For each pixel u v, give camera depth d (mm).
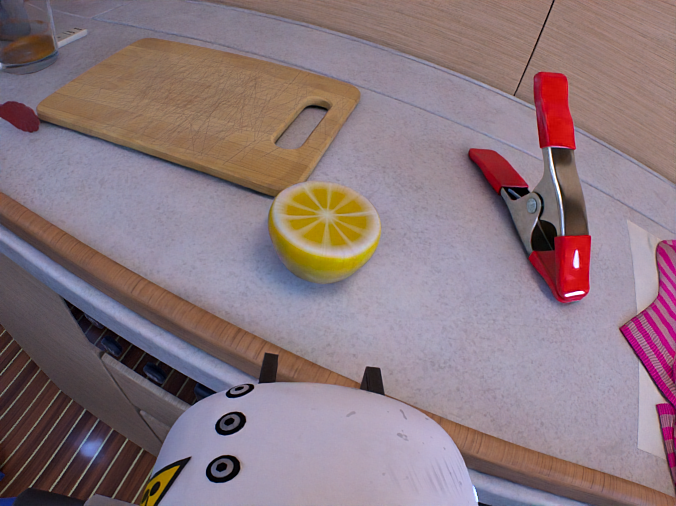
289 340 219
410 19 463
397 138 357
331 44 471
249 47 433
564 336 252
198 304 222
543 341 247
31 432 882
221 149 288
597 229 334
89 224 241
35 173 260
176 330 198
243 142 297
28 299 354
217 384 208
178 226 254
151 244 241
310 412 80
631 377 238
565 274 257
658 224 374
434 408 208
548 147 261
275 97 344
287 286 240
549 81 258
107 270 198
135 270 227
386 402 90
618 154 453
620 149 461
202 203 270
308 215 222
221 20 480
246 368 194
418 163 339
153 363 282
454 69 488
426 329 238
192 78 347
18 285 337
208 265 239
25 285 321
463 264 276
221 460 68
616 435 209
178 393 311
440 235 290
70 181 261
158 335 206
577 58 412
